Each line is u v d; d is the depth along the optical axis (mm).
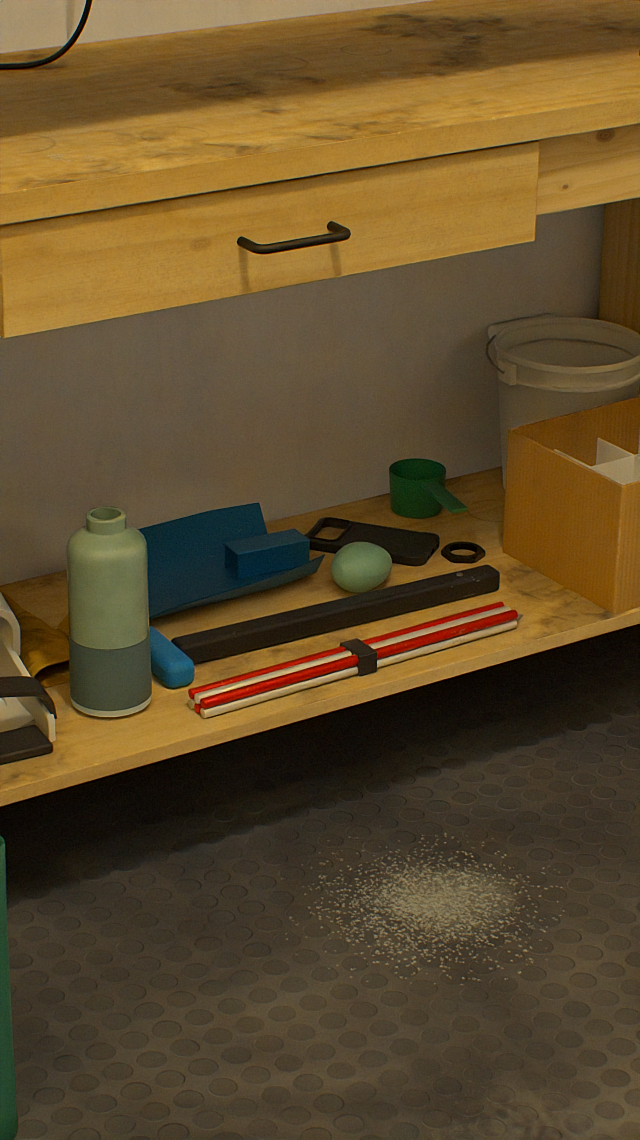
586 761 2852
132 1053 2324
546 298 3167
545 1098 2267
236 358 2939
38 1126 2222
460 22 2786
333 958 2474
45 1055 2320
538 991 2425
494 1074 2300
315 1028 2364
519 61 2610
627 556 2771
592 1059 2323
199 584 2852
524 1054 2329
